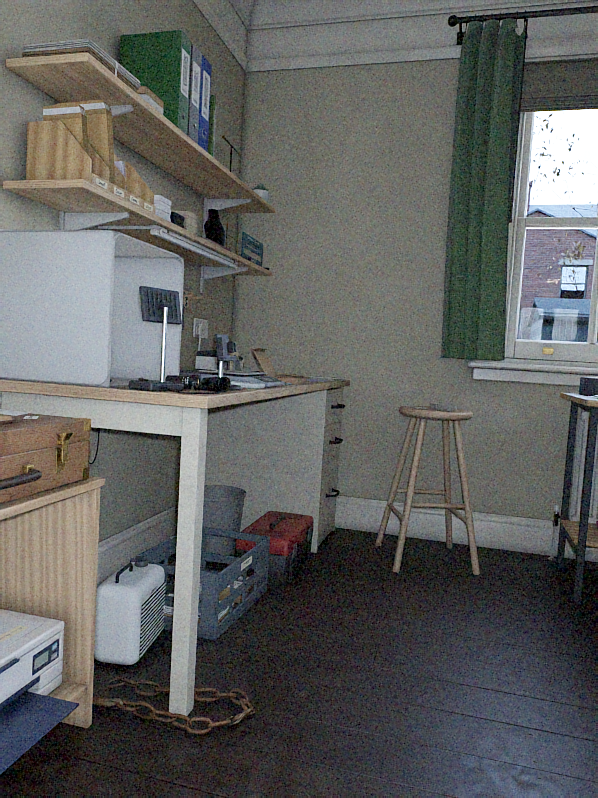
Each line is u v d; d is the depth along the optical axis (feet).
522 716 4.858
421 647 5.937
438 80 9.251
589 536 7.732
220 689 4.987
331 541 9.199
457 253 8.747
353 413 9.862
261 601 6.813
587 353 9.181
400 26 9.355
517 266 9.375
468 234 8.634
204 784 3.881
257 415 8.731
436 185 9.339
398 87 9.411
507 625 6.567
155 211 6.306
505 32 8.427
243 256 8.709
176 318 4.669
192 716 4.593
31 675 3.979
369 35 9.484
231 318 10.261
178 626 4.531
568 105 8.931
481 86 8.494
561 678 5.496
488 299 8.600
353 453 9.897
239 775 3.983
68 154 5.103
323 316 9.908
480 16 8.615
